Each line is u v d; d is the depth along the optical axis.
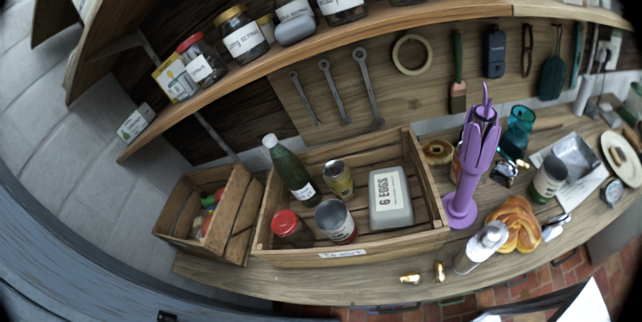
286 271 0.470
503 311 0.445
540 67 0.326
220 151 0.786
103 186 0.456
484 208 0.360
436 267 0.306
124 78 0.526
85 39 0.190
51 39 0.211
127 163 0.568
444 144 0.497
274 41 0.378
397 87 0.498
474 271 0.288
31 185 0.188
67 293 0.085
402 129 0.468
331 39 0.228
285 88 0.538
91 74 0.345
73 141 0.358
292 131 0.675
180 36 0.435
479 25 0.322
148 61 0.485
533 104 0.434
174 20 0.397
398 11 0.214
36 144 0.216
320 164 0.591
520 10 0.129
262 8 0.392
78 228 0.329
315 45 0.235
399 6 0.240
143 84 0.552
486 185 0.391
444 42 0.382
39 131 0.227
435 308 0.802
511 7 0.134
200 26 0.419
